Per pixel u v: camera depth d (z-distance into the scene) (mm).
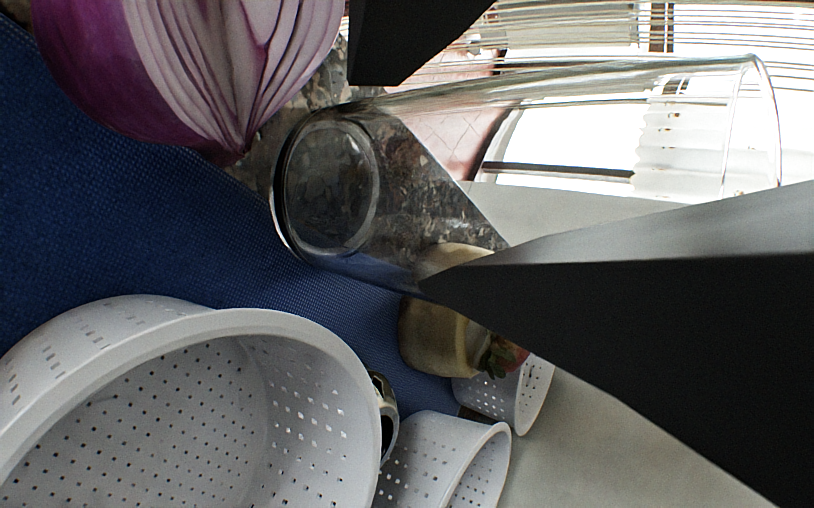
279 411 155
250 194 145
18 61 77
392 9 51
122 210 107
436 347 226
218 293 140
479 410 308
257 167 149
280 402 153
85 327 84
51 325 88
